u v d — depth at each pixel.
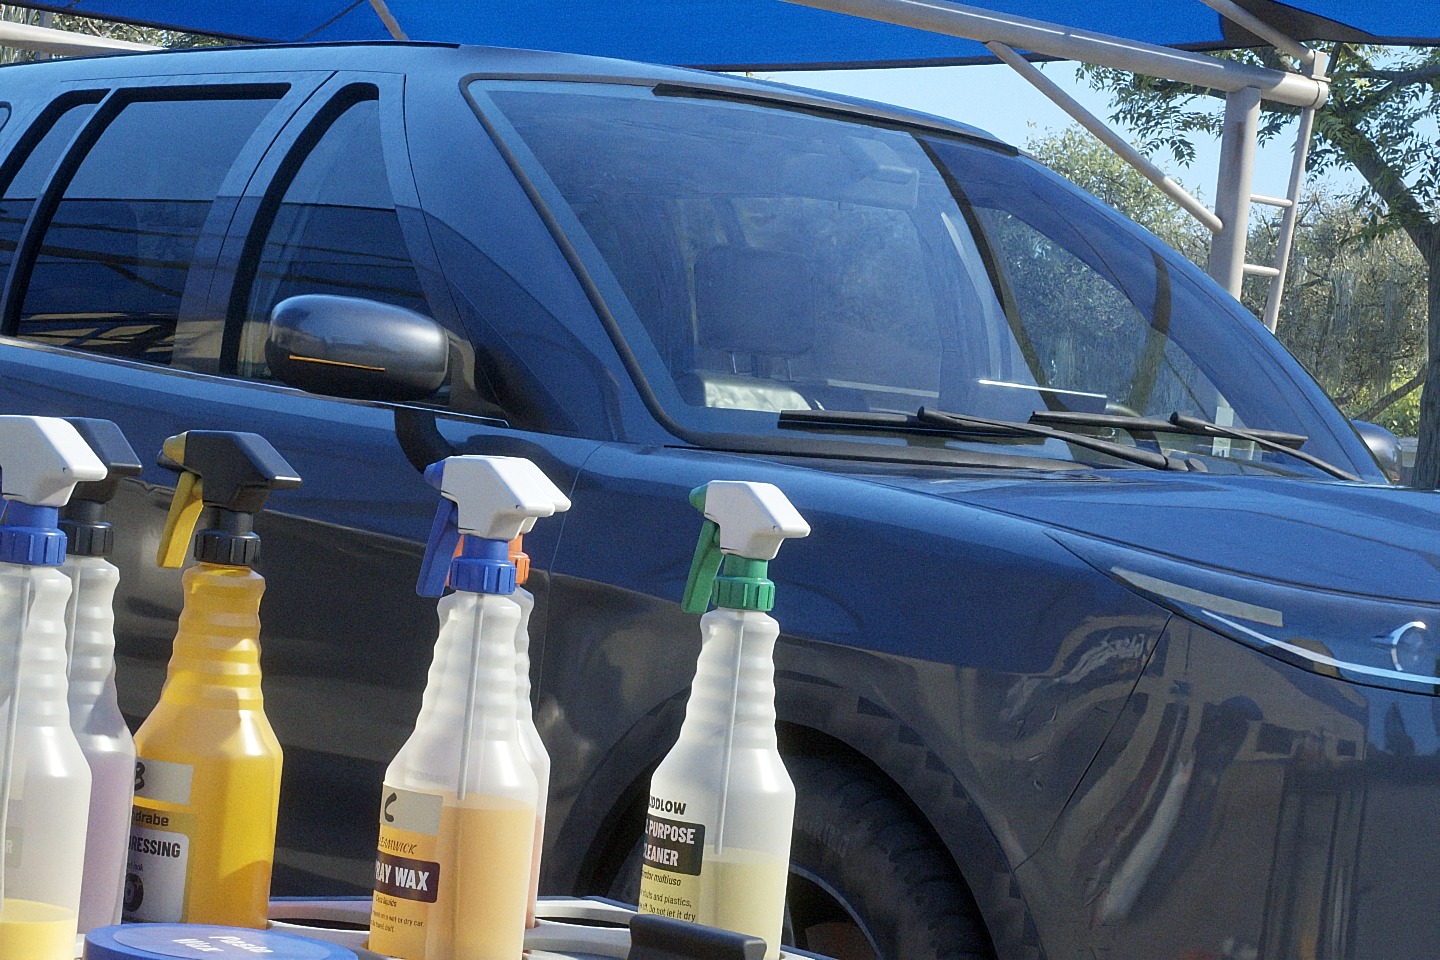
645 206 7.166
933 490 4.371
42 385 5.843
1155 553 4.087
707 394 6.327
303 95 5.674
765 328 6.464
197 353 5.567
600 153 6.891
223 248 5.565
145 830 2.046
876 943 4.201
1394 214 31.598
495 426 4.962
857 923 4.239
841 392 6.544
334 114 5.608
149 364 5.672
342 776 5.081
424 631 4.945
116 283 6.700
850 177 5.701
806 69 17.548
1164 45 15.737
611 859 4.652
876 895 4.190
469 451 4.948
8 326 6.058
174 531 2.105
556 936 2.158
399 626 4.990
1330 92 31.114
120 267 6.693
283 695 5.196
